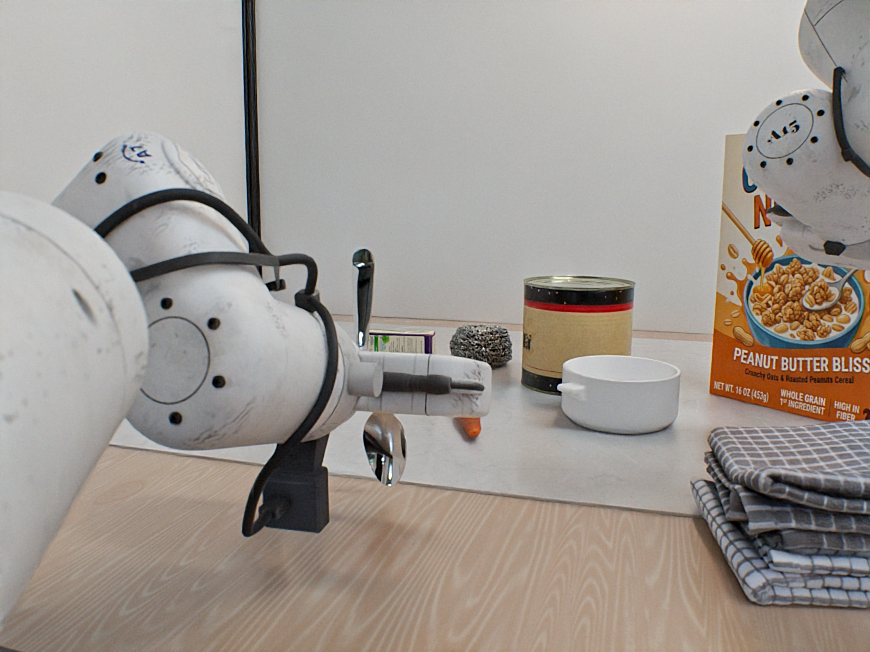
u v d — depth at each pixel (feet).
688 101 3.985
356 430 2.344
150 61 3.792
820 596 1.309
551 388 2.784
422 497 1.832
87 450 0.504
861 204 1.530
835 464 1.467
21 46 2.989
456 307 4.567
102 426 0.542
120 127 3.608
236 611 1.306
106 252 0.647
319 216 4.738
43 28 3.094
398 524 1.676
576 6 4.073
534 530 1.647
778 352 2.554
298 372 1.060
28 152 3.067
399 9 4.368
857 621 1.265
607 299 2.698
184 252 0.982
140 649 1.184
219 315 0.946
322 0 4.499
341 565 1.481
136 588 1.377
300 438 1.130
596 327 2.707
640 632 1.246
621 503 1.776
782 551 1.328
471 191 4.421
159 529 1.633
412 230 4.570
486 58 4.266
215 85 4.378
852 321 2.331
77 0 3.270
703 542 1.583
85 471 0.512
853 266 2.003
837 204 1.523
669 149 4.054
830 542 1.301
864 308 2.296
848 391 2.362
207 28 4.259
